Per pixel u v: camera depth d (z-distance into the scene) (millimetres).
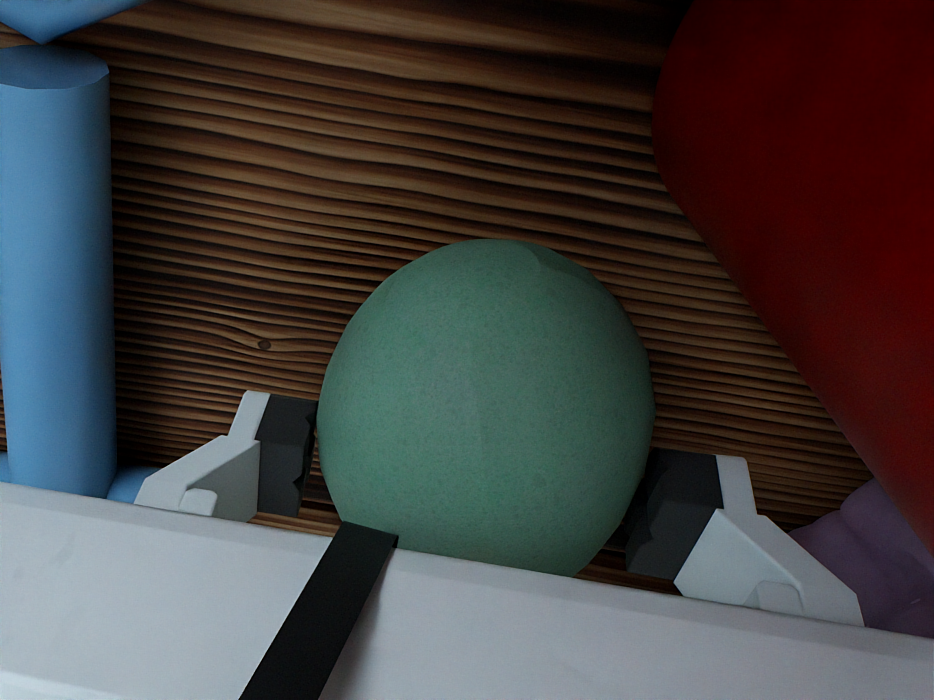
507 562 155
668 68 143
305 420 168
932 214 86
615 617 122
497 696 115
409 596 126
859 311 94
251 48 153
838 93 103
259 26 151
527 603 124
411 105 157
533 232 170
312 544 134
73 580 131
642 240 169
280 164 166
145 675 119
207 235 177
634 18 144
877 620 181
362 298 183
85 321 169
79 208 153
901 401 88
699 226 140
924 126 90
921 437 85
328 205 170
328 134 161
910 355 86
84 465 193
